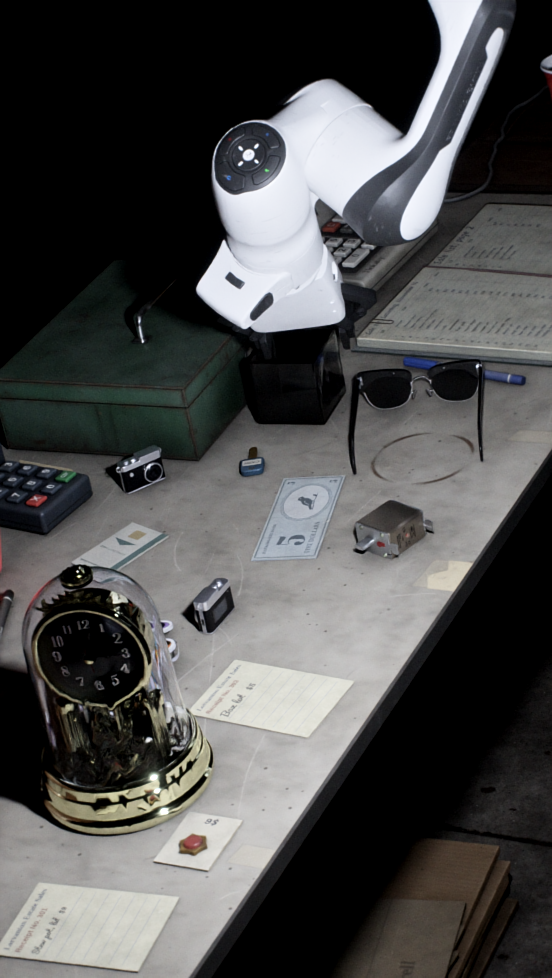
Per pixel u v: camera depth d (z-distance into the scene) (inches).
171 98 223.05
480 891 107.71
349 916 106.82
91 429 95.19
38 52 198.11
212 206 109.71
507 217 109.01
